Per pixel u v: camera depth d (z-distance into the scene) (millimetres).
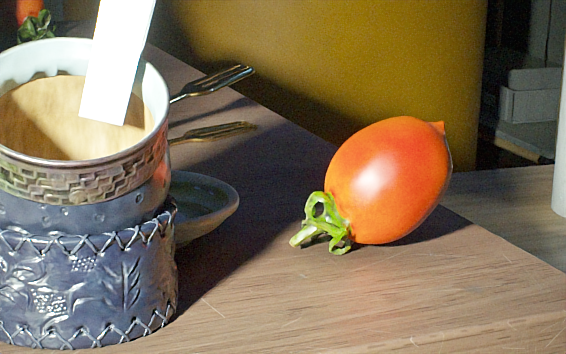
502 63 4237
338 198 620
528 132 3357
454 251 642
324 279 600
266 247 640
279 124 881
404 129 619
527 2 4452
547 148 3206
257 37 2423
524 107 3432
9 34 1124
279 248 639
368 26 2453
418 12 2504
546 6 4355
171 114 900
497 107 3493
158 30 2476
